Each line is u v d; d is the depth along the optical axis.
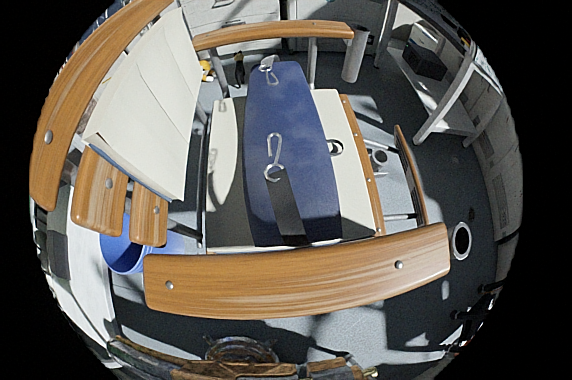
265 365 0.594
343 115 0.514
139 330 0.775
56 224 0.787
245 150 0.459
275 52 1.461
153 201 0.246
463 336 0.427
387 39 1.050
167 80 0.230
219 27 1.114
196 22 1.022
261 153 0.452
